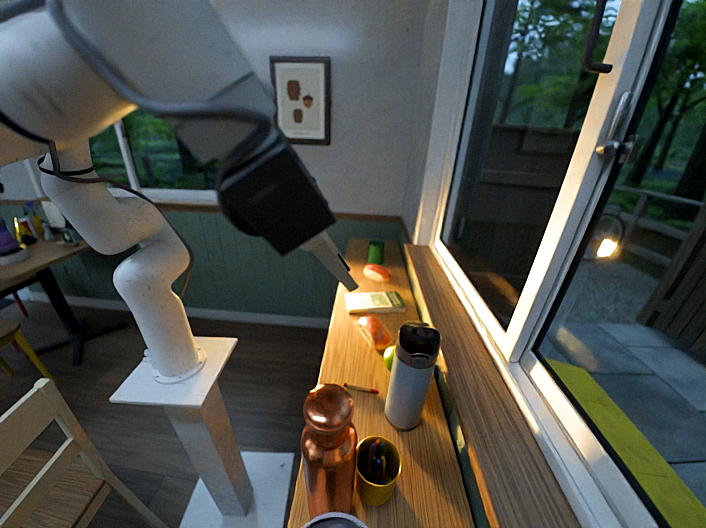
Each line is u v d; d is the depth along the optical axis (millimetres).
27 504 461
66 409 555
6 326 1197
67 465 561
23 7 141
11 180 1645
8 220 1786
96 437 1171
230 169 188
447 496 432
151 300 495
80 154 405
